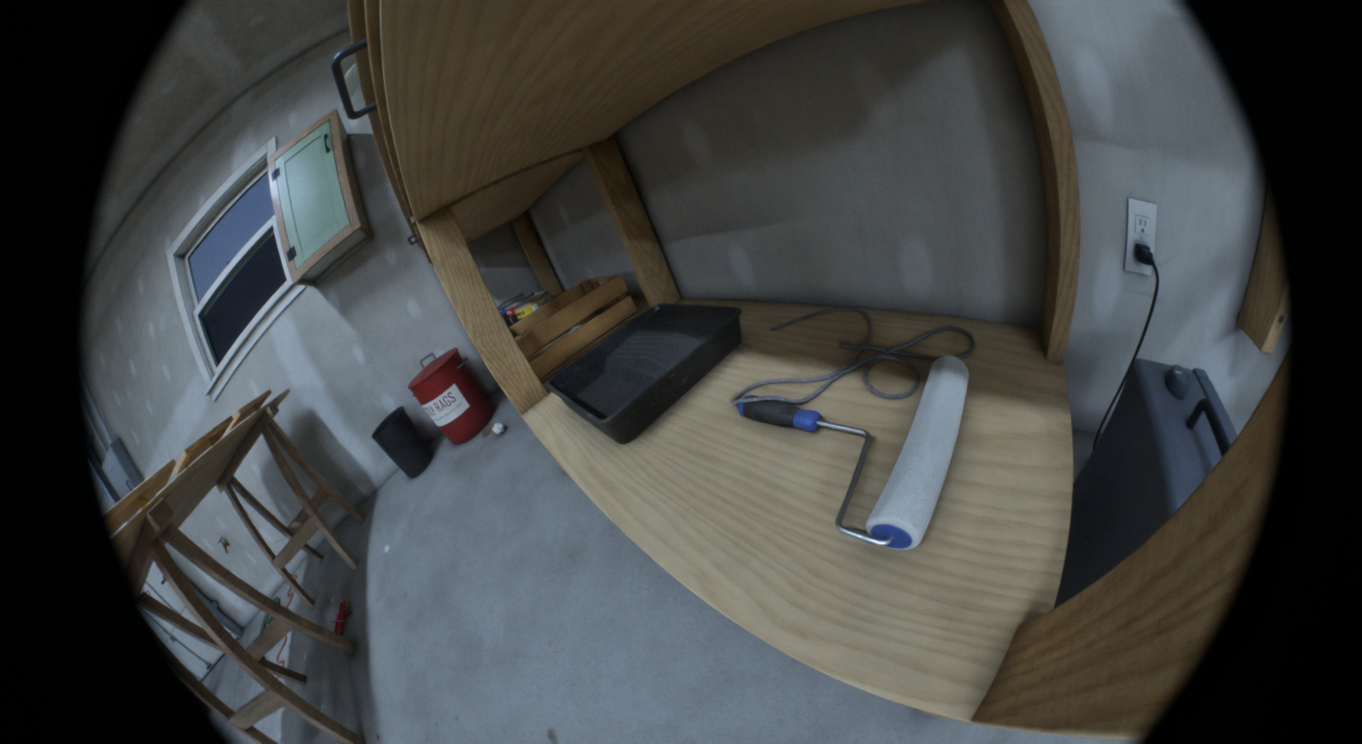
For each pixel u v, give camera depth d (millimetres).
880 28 250
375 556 631
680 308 764
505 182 676
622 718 237
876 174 432
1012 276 327
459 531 711
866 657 140
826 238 577
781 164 548
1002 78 164
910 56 254
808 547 264
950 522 206
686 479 405
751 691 254
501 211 1046
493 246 1479
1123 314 139
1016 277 321
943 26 175
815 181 522
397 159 247
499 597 493
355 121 729
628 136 762
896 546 210
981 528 178
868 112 371
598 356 737
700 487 385
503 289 1551
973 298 407
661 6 194
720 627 370
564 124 481
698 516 348
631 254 889
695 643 354
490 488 862
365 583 501
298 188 492
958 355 368
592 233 1177
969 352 361
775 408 417
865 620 172
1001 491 191
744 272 782
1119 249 118
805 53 365
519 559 590
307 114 450
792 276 689
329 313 891
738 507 340
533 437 1047
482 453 1066
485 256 1459
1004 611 95
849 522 268
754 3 213
